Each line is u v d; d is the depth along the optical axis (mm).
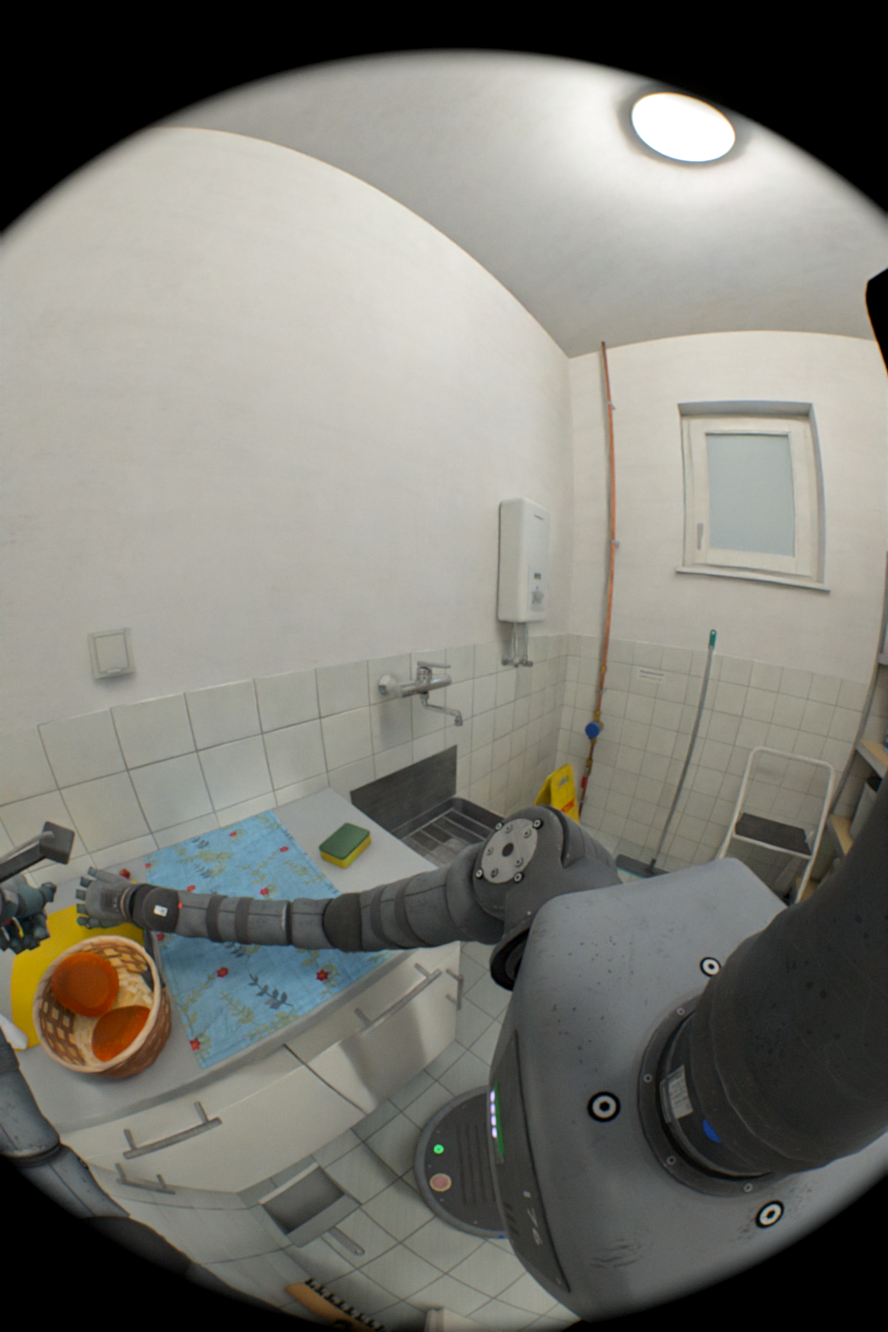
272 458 561
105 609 400
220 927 285
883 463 530
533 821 227
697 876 137
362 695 882
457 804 1270
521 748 1652
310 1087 314
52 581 312
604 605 1676
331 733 829
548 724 1851
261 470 553
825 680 977
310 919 329
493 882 209
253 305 373
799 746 1096
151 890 281
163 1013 204
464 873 245
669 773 1583
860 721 869
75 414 240
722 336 799
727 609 1255
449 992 597
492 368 960
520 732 1608
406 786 1063
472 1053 738
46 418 199
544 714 1786
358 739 899
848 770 912
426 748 1117
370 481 755
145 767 494
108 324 190
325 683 790
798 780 1107
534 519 1150
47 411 194
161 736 515
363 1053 405
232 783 646
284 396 525
